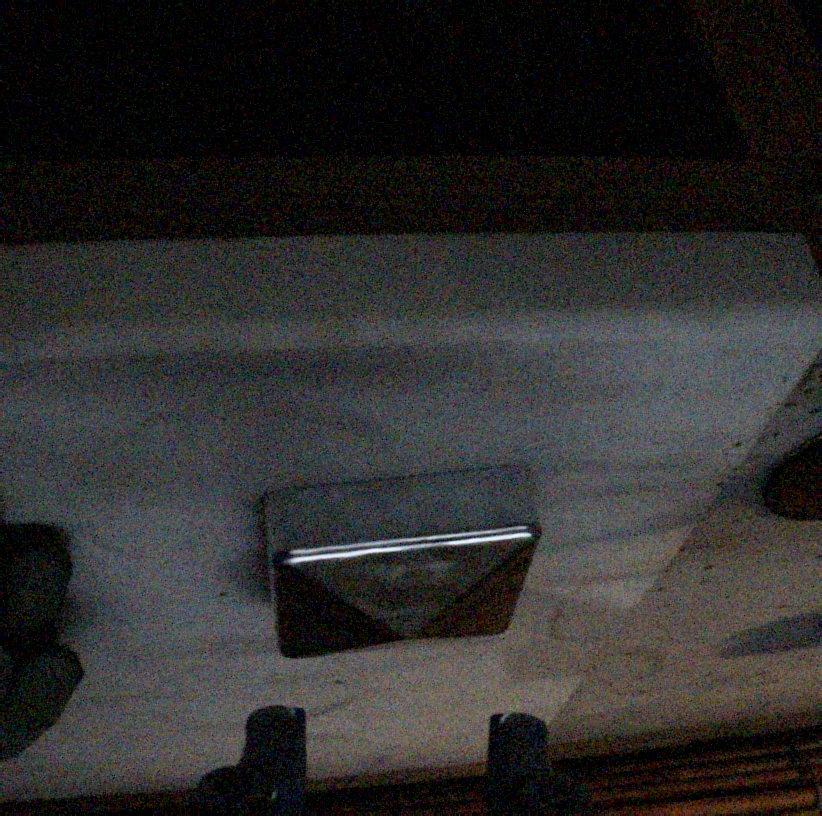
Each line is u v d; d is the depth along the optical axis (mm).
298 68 936
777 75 395
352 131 886
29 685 352
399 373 294
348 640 358
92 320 269
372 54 863
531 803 251
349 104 890
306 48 933
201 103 966
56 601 341
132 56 981
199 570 365
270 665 438
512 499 334
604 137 860
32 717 371
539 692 510
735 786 596
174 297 276
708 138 396
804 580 469
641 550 403
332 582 330
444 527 328
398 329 283
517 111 961
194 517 337
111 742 485
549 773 263
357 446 319
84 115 948
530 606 428
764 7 415
